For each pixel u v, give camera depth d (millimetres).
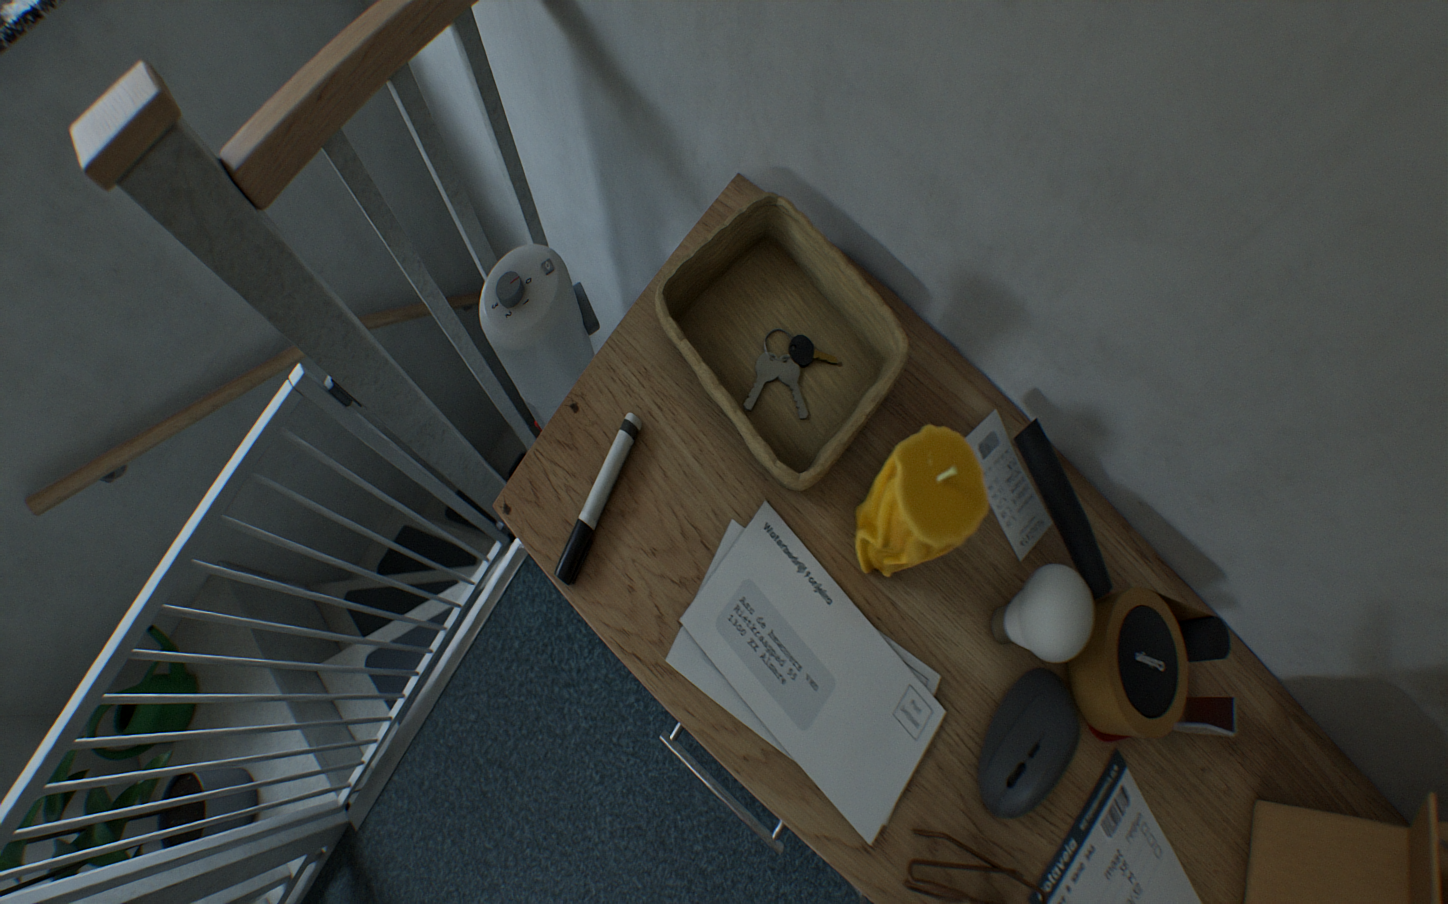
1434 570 204
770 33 376
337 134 418
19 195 536
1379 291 170
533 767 1076
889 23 303
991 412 441
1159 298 275
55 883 396
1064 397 394
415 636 1337
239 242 362
